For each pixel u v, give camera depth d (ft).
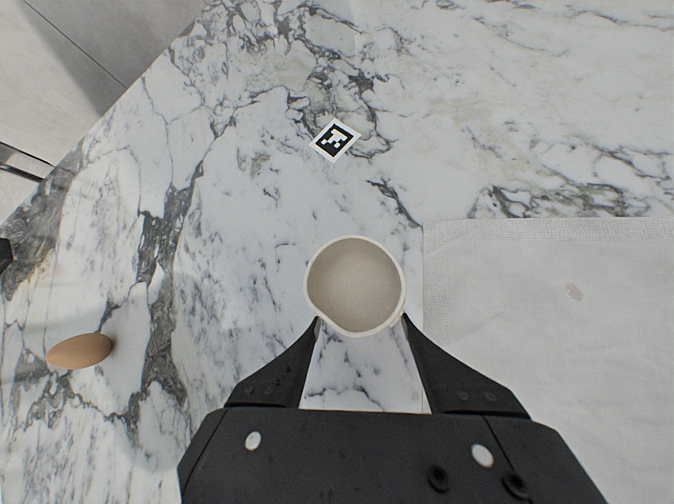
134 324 0.937
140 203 1.132
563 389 0.521
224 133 1.094
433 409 0.326
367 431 0.258
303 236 0.823
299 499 0.208
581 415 0.502
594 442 0.486
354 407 0.634
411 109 0.836
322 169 0.877
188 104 1.241
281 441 0.260
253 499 0.212
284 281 0.796
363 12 1.045
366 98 0.908
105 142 1.381
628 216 0.574
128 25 5.058
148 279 0.981
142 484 0.747
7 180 2.347
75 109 5.315
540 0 0.806
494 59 0.795
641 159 0.598
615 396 0.495
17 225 1.416
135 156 1.252
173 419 0.777
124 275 1.029
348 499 0.204
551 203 0.630
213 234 0.945
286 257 0.819
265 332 0.766
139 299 0.965
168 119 1.257
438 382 0.337
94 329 0.993
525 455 0.219
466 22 0.870
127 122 1.370
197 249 0.948
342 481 0.217
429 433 0.248
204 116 1.173
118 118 1.413
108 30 4.913
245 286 0.835
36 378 1.014
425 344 0.424
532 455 0.219
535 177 0.659
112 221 1.157
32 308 1.154
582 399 0.508
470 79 0.801
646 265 0.537
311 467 0.231
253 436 0.266
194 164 1.095
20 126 4.924
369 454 0.236
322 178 0.866
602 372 0.511
